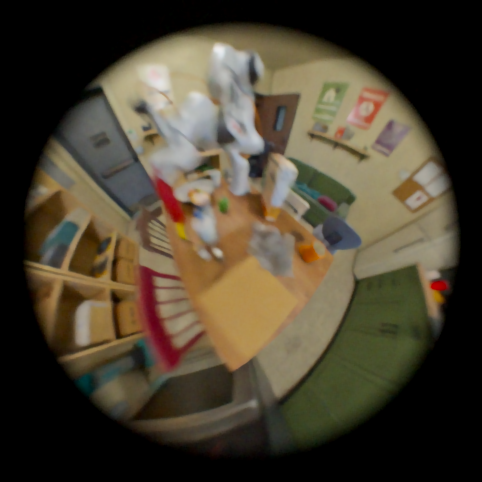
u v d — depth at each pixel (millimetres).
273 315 237
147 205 1657
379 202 760
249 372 272
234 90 123
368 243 1124
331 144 929
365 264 891
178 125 138
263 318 233
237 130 191
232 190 655
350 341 450
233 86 115
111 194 949
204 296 258
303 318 823
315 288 342
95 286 349
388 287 461
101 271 484
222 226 492
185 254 400
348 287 979
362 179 843
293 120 1054
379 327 321
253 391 170
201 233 346
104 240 666
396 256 476
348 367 283
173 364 145
